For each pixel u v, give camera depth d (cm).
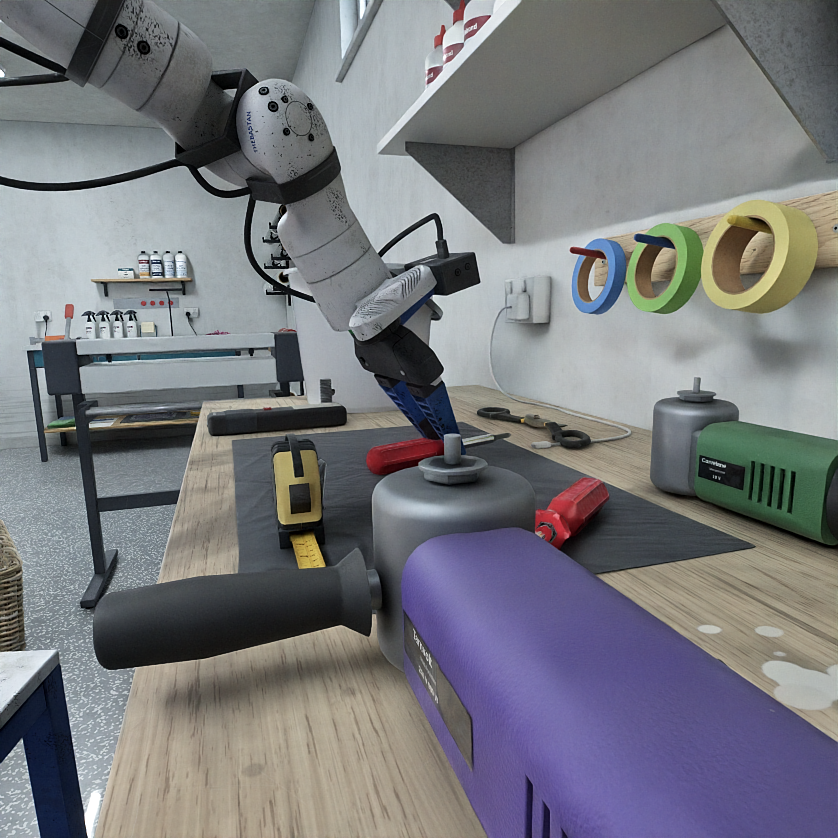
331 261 51.9
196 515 50.8
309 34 334.6
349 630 31.7
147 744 23.3
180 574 39.1
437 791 20.8
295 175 47.2
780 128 61.8
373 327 50.5
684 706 13.3
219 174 50.1
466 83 83.7
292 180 47.1
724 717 12.9
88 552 279.6
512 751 14.7
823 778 11.1
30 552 280.7
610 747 12.4
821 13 52.3
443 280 58.5
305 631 25.6
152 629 23.2
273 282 58.3
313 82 333.2
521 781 14.3
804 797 10.7
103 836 19.1
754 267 64.3
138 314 530.0
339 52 263.0
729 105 67.7
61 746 62.8
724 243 60.7
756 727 12.6
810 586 35.2
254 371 241.4
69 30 37.3
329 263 51.9
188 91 42.1
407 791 20.8
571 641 16.1
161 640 23.3
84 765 144.3
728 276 61.6
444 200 155.4
